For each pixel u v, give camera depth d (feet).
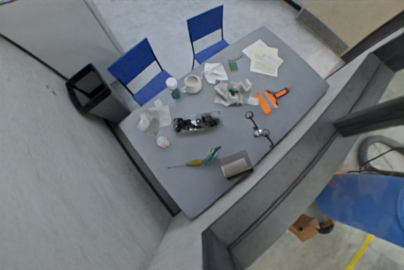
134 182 4.091
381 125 1.479
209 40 6.585
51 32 2.905
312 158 2.065
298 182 1.971
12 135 1.512
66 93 3.816
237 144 3.045
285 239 4.712
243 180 2.842
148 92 4.303
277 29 6.857
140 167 5.274
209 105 3.235
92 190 2.383
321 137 2.139
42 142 1.976
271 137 3.083
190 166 2.940
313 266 4.437
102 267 1.489
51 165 1.890
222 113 3.195
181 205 2.771
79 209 1.852
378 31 4.570
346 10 4.871
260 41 3.648
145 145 3.028
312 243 4.647
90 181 2.497
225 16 6.995
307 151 2.089
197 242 1.869
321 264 4.442
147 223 3.142
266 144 3.049
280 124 3.150
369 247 4.526
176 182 2.869
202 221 2.470
